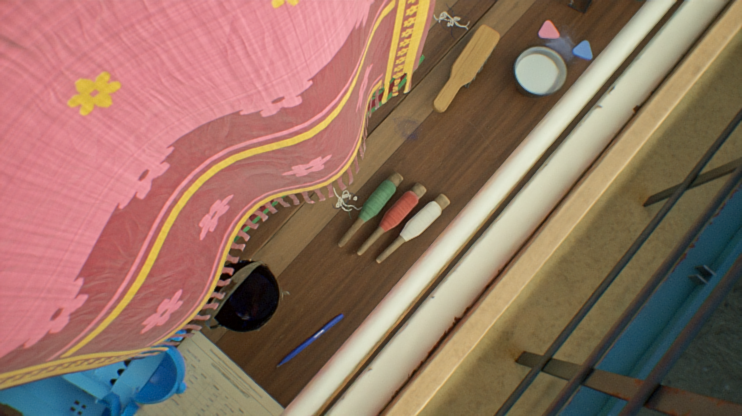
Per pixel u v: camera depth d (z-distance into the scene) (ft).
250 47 0.957
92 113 0.881
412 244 3.007
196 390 2.821
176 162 1.232
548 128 1.897
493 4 3.328
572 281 2.442
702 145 2.577
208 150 1.299
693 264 2.431
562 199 1.827
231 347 2.892
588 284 2.439
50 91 0.772
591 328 2.399
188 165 1.291
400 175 3.010
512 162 1.876
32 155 0.819
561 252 2.470
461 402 2.334
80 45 0.747
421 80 3.231
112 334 1.450
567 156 1.832
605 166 1.739
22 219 0.862
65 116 0.836
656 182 2.539
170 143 1.135
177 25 0.831
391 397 1.671
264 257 2.993
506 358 2.372
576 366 1.739
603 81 1.953
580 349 2.380
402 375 1.683
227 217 1.799
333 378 1.721
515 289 1.657
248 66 1.001
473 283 1.743
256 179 1.679
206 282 1.810
